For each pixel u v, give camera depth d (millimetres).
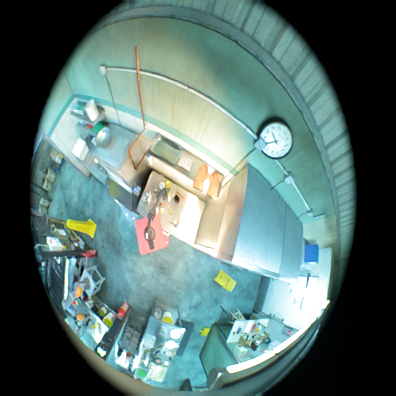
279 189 960
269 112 511
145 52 456
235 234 769
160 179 1843
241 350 1141
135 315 1824
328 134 276
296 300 1323
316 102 243
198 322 2157
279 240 845
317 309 666
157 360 1045
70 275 987
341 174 295
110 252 2018
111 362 1017
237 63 393
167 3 186
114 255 2036
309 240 1293
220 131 843
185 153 1222
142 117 983
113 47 375
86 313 953
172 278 2296
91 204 2075
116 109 1017
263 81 394
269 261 764
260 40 241
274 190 955
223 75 488
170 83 648
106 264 1917
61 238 965
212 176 1226
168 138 1177
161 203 1750
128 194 1569
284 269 800
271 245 803
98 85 703
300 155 552
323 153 371
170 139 1180
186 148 1202
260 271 721
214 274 2552
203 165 1225
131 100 865
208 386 98
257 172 924
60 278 758
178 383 1365
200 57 443
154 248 1547
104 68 507
